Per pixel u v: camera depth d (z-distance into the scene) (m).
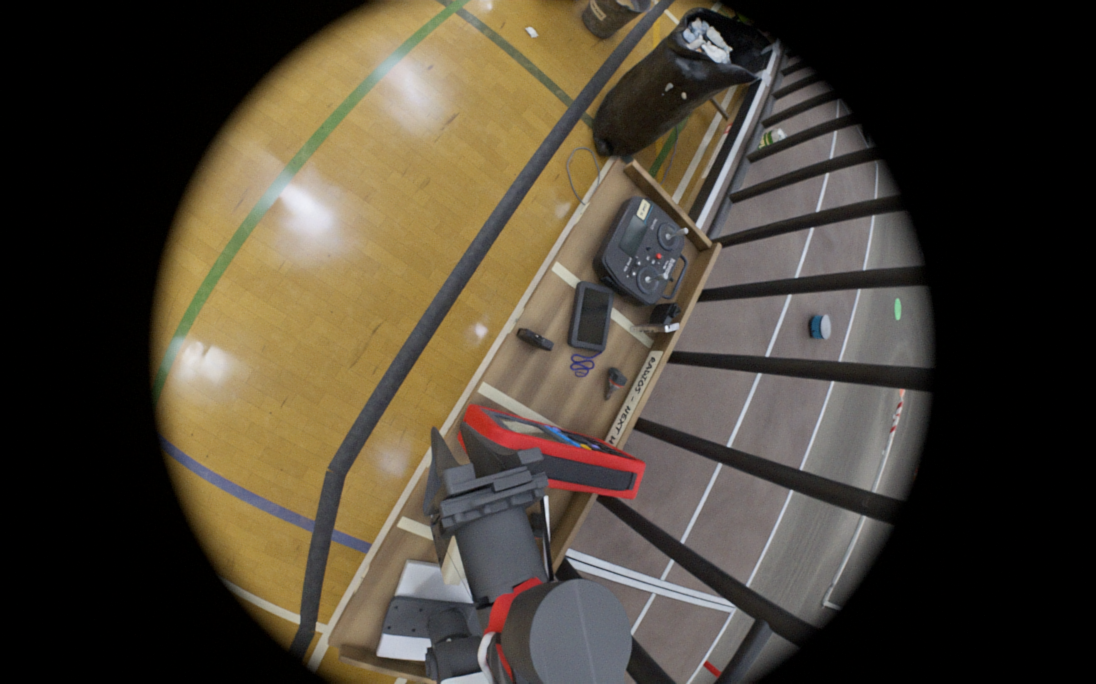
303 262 1.219
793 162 1.129
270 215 1.159
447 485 0.216
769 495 1.152
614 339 0.646
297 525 1.245
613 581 0.884
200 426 1.092
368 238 1.309
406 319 1.385
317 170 1.213
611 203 0.627
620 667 0.151
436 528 0.257
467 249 1.467
